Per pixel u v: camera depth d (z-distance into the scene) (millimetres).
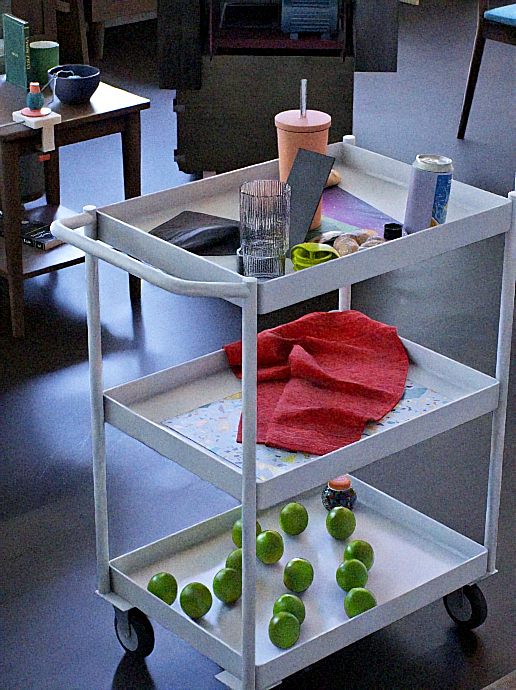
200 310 4516
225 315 4487
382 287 4664
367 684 3017
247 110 5216
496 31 5613
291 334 3163
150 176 5495
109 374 4159
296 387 2972
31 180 4780
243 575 2690
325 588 3054
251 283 2481
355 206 2904
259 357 3084
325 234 2755
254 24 5871
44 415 3959
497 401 2969
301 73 5163
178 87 5144
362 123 6022
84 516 3542
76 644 3124
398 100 6280
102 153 5705
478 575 3100
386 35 5056
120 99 4356
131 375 4155
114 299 4581
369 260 2633
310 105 5203
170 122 6023
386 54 5080
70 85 4262
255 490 2630
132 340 4341
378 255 2643
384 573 3100
